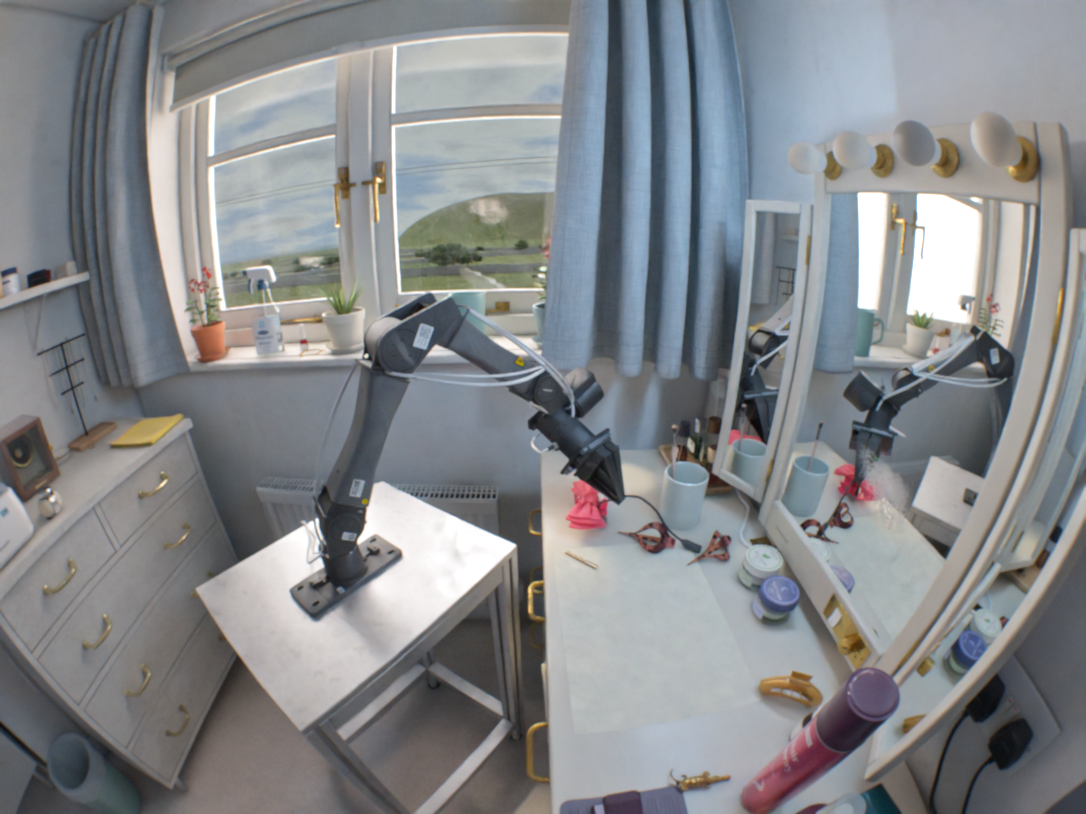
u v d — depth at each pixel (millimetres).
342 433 1142
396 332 515
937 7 178
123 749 438
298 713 375
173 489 887
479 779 843
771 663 446
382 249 1115
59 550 472
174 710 673
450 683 1021
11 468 464
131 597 660
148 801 478
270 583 574
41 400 668
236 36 727
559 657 496
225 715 879
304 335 1087
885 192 344
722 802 283
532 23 798
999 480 214
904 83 293
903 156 248
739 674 440
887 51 296
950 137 222
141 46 559
